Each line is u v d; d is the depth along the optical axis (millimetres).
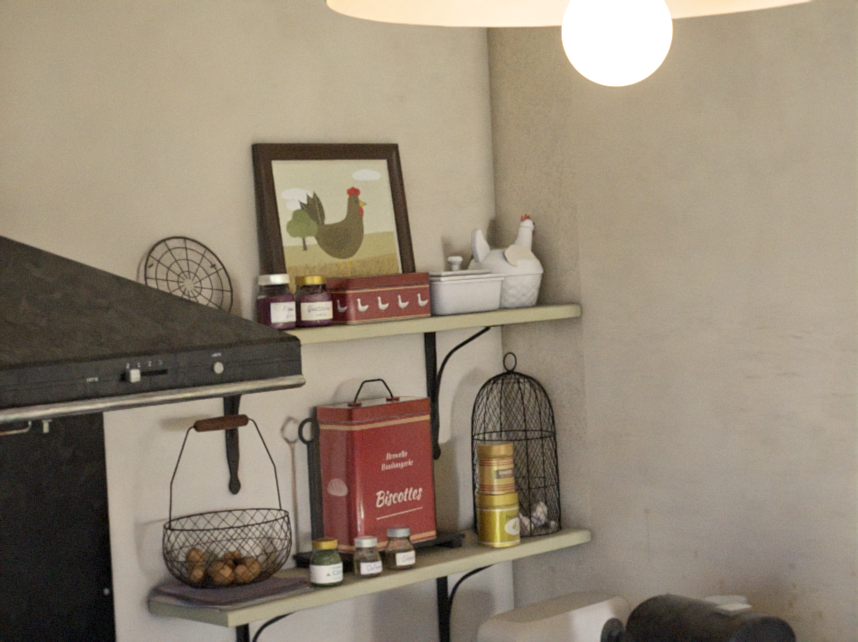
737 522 2992
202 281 2856
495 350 3336
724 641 2410
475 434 3261
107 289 2235
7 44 2607
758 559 2967
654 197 3070
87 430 2696
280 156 2949
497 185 3328
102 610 2714
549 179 3236
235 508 2902
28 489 2624
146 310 2237
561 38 3193
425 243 3208
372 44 3118
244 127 2917
